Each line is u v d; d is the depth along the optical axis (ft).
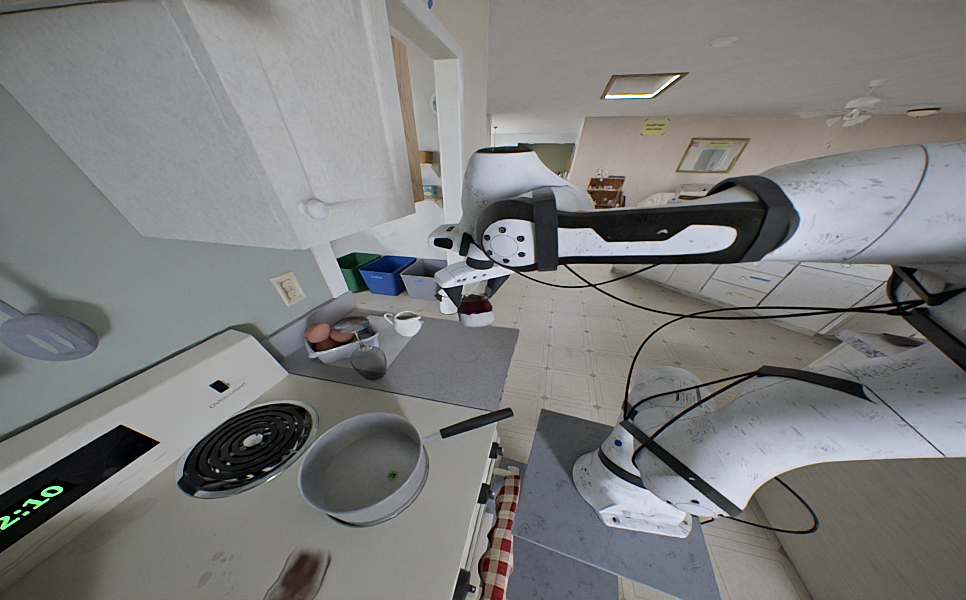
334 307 2.988
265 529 1.346
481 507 1.797
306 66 1.139
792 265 7.136
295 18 1.058
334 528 1.355
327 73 1.239
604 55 8.195
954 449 0.705
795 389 0.916
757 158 18.247
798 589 3.003
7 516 1.121
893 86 10.588
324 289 2.882
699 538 1.633
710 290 8.910
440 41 4.033
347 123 1.409
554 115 18.383
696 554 1.565
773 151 17.836
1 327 1.053
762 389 0.987
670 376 1.366
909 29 6.331
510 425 4.815
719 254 0.706
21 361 1.224
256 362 2.041
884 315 6.454
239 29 0.894
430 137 7.226
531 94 12.967
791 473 3.420
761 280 7.761
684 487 0.944
